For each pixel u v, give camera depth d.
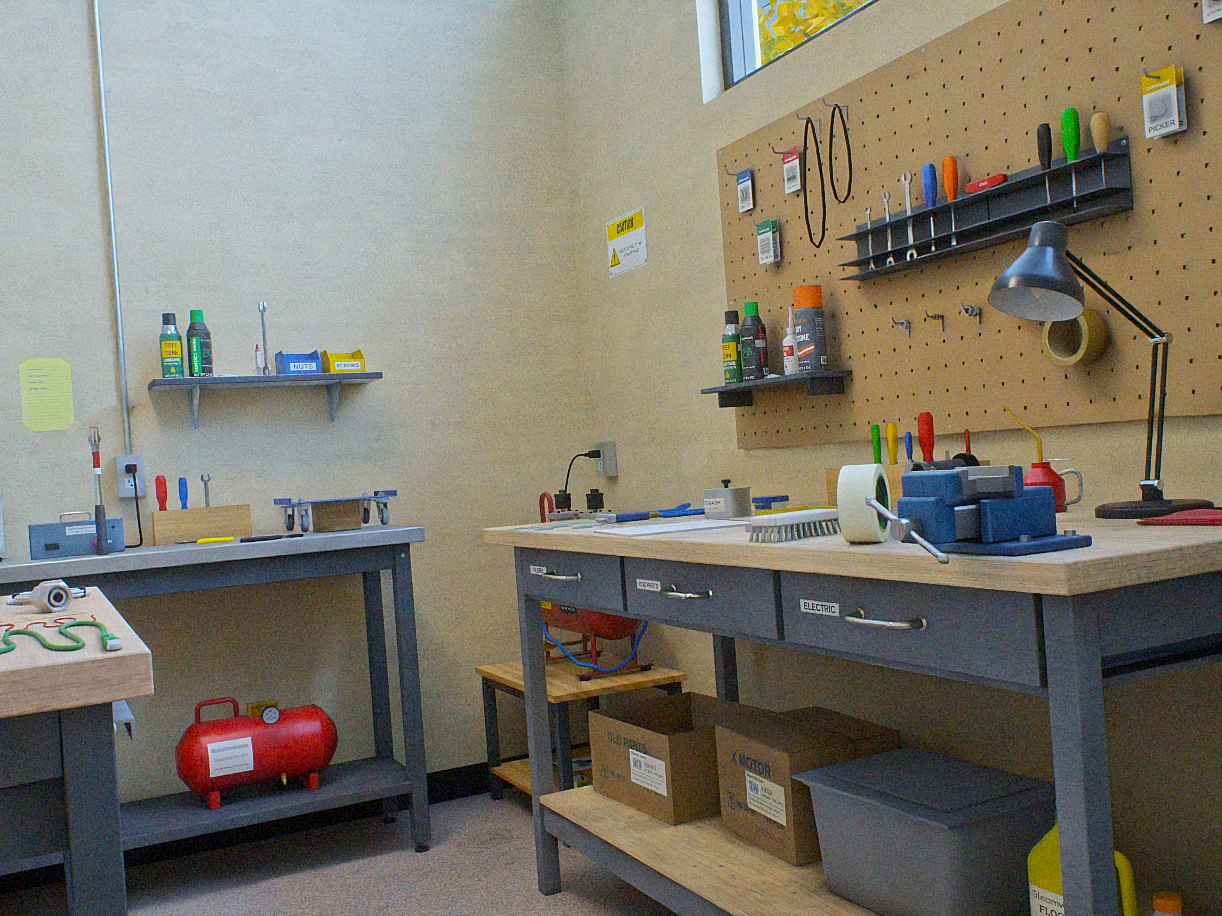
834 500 2.488
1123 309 1.795
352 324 3.584
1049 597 1.348
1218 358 1.832
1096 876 1.327
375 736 3.497
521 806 3.559
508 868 3.017
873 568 1.537
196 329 3.273
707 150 3.156
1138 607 1.387
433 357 3.701
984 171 2.242
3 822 1.093
